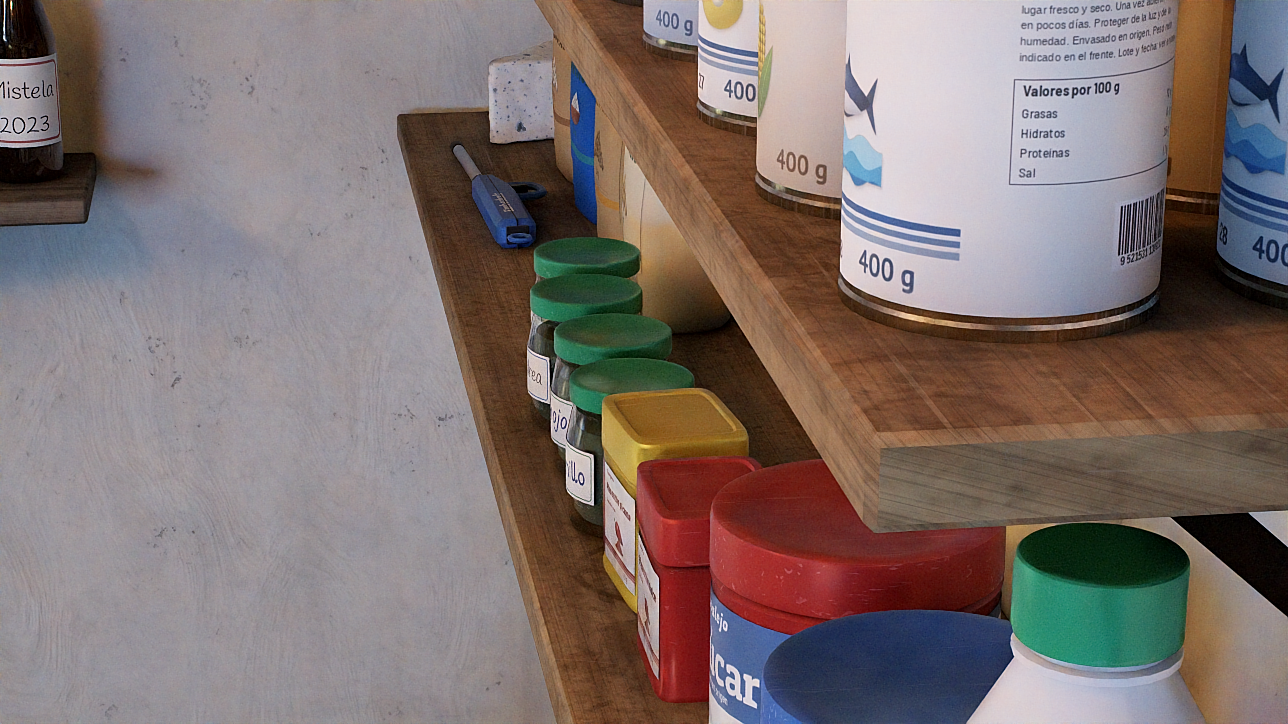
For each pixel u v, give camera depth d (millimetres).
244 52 2200
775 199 698
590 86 930
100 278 2241
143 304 2254
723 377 1537
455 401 2326
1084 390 551
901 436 525
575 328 1371
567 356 1349
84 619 2336
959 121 570
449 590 2382
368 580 2367
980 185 573
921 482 527
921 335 588
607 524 1244
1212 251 656
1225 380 558
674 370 1304
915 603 931
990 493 531
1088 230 578
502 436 1437
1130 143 577
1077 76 565
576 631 1186
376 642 2387
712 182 722
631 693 1124
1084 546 599
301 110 2223
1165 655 587
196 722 2384
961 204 575
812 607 932
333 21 2204
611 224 1732
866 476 527
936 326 586
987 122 568
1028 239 575
